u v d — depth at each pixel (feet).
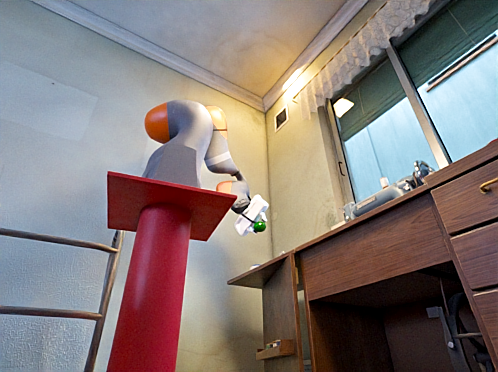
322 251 3.545
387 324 3.995
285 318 3.778
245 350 5.582
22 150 5.083
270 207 7.756
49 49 6.344
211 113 4.722
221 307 5.730
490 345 1.971
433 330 3.503
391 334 3.908
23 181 4.865
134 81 7.254
